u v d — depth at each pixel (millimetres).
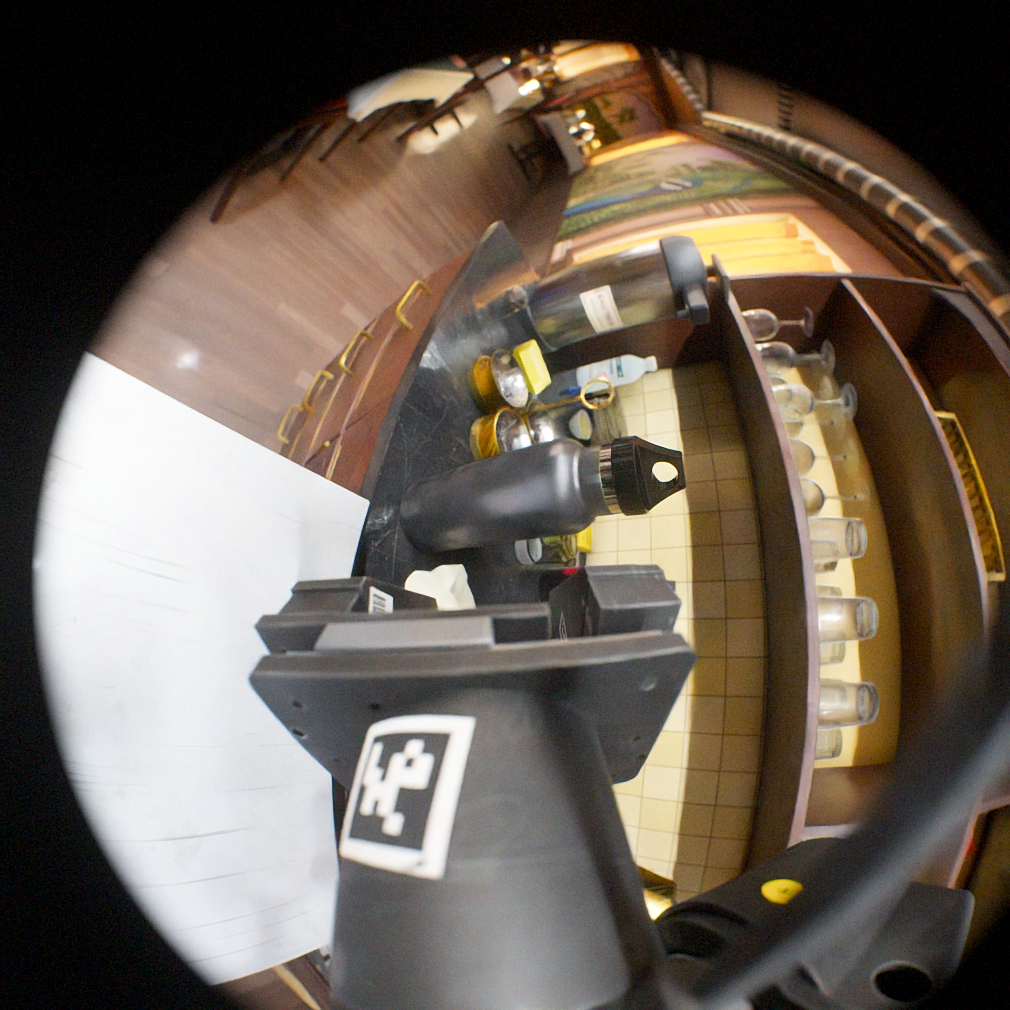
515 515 207
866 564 448
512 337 414
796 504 333
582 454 193
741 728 493
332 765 64
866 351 357
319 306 671
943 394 362
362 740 59
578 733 60
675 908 51
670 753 535
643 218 1003
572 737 57
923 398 258
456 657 55
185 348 316
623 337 620
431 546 262
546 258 1201
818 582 485
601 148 2066
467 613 67
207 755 79
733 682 518
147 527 61
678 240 294
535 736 52
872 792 284
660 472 658
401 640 57
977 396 262
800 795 264
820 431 520
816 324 459
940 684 272
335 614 61
